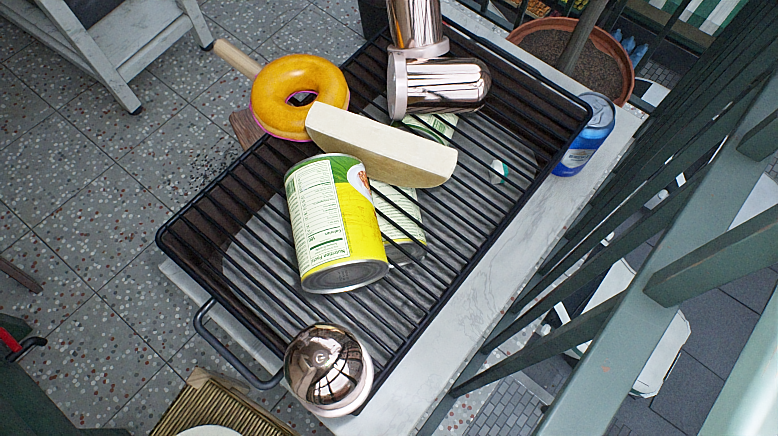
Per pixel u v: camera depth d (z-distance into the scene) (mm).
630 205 546
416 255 545
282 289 550
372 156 437
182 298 1148
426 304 545
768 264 182
